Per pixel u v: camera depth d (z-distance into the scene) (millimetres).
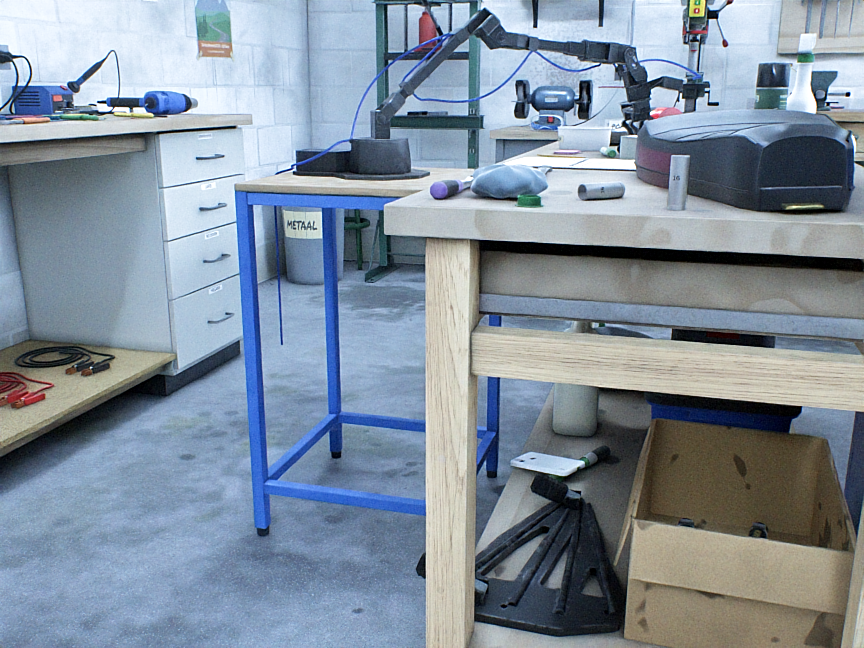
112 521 2004
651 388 1083
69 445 2432
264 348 3351
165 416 2650
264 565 1819
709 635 1246
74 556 1853
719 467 1603
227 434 2512
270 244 4579
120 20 3250
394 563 1828
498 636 1296
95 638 1576
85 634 1587
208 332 2931
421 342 3435
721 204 1094
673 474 1635
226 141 2949
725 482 1607
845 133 1010
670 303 1110
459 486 1185
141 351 2770
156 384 2820
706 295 1095
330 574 1786
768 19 4152
